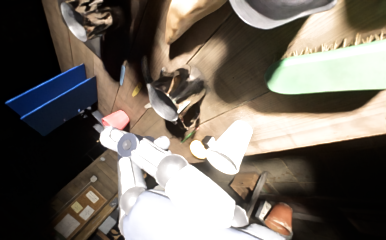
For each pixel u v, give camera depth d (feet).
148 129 2.618
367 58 0.564
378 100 0.751
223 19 0.937
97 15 1.149
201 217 0.272
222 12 0.915
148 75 1.669
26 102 2.124
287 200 4.892
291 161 5.024
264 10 0.666
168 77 1.171
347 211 3.548
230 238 0.253
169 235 0.263
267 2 0.722
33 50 7.880
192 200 0.285
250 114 1.271
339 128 0.943
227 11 0.897
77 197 7.307
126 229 0.305
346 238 5.811
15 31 6.605
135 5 1.225
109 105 2.991
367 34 0.638
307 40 0.773
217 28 0.997
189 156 2.379
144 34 1.368
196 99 1.247
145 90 1.927
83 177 7.683
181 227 0.266
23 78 7.379
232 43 0.999
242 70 1.076
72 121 20.457
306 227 6.901
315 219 4.690
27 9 6.265
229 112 1.385
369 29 0.626
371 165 3.644
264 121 1.235
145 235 0.276
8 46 6.887
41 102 2.365
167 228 0.268
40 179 14.306
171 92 1.083
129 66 1.804
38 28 7.286
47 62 8.067
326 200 3.946
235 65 1.082
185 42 1.190
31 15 6.575
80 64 2.411
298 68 0.722
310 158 4.538
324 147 4.074
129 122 2.931
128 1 1.238
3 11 5.220
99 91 2.843
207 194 0.294
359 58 0.577
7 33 6.421
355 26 0.645
